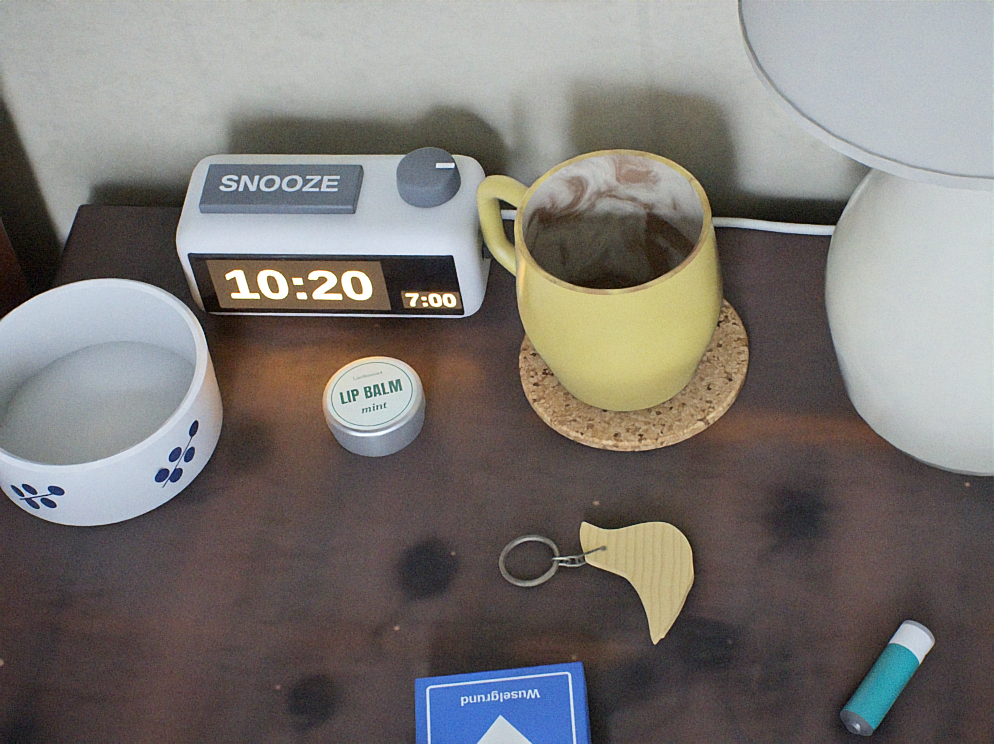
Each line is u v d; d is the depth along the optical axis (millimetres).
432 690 935
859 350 964
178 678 976
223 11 1079
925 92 789
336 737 950
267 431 1052
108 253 1132
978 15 760
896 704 930
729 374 1035
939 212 912
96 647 990
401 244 1038
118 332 1082
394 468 1031
